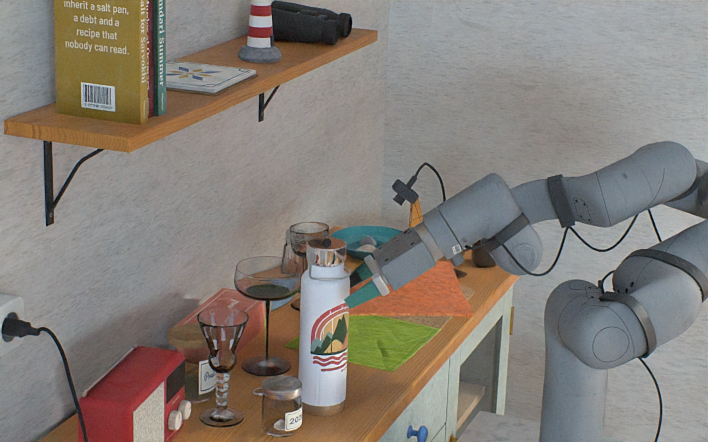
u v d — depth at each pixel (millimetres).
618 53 3064
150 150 2279
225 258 2599
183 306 2467
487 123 3215
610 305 2043
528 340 3316
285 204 2825
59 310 2092
